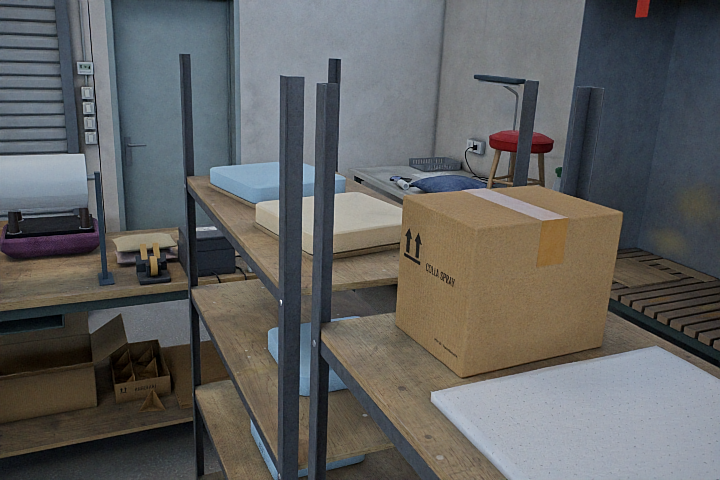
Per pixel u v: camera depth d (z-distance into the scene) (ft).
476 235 2.863
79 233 9.290
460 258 2.980
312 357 3.634
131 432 8.973
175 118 15.677
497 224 2.915
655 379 3.059
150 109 15.381
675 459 2.461
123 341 9.448
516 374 3.047
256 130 16.057
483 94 15.980
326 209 3.432
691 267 10.043
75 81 14.079
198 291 7.399
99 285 8.305
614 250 3.294
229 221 5.495
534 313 3.163
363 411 5.152
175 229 10.807
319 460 3.890
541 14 13.841
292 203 3.888
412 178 15.717
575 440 2.553
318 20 15.916
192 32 15.280
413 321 3.426
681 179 10.075
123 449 9.554
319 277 3.419
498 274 2.984
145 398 9.688
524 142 4.478
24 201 7.668
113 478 8.930
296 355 4.203
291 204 3.887
